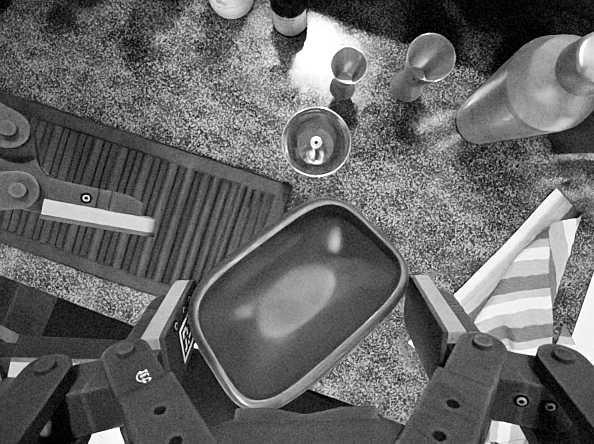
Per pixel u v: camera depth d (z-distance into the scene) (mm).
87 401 95
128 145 510
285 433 77
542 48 323
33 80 518
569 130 455
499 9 500
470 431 70
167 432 71
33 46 516
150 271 518
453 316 115
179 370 120
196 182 512
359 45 506
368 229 141
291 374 130
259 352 138
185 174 510
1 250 529
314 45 508
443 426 71
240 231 515
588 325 515
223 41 510
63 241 520
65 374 93
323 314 147
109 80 515
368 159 512
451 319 113
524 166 508
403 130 510
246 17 508
